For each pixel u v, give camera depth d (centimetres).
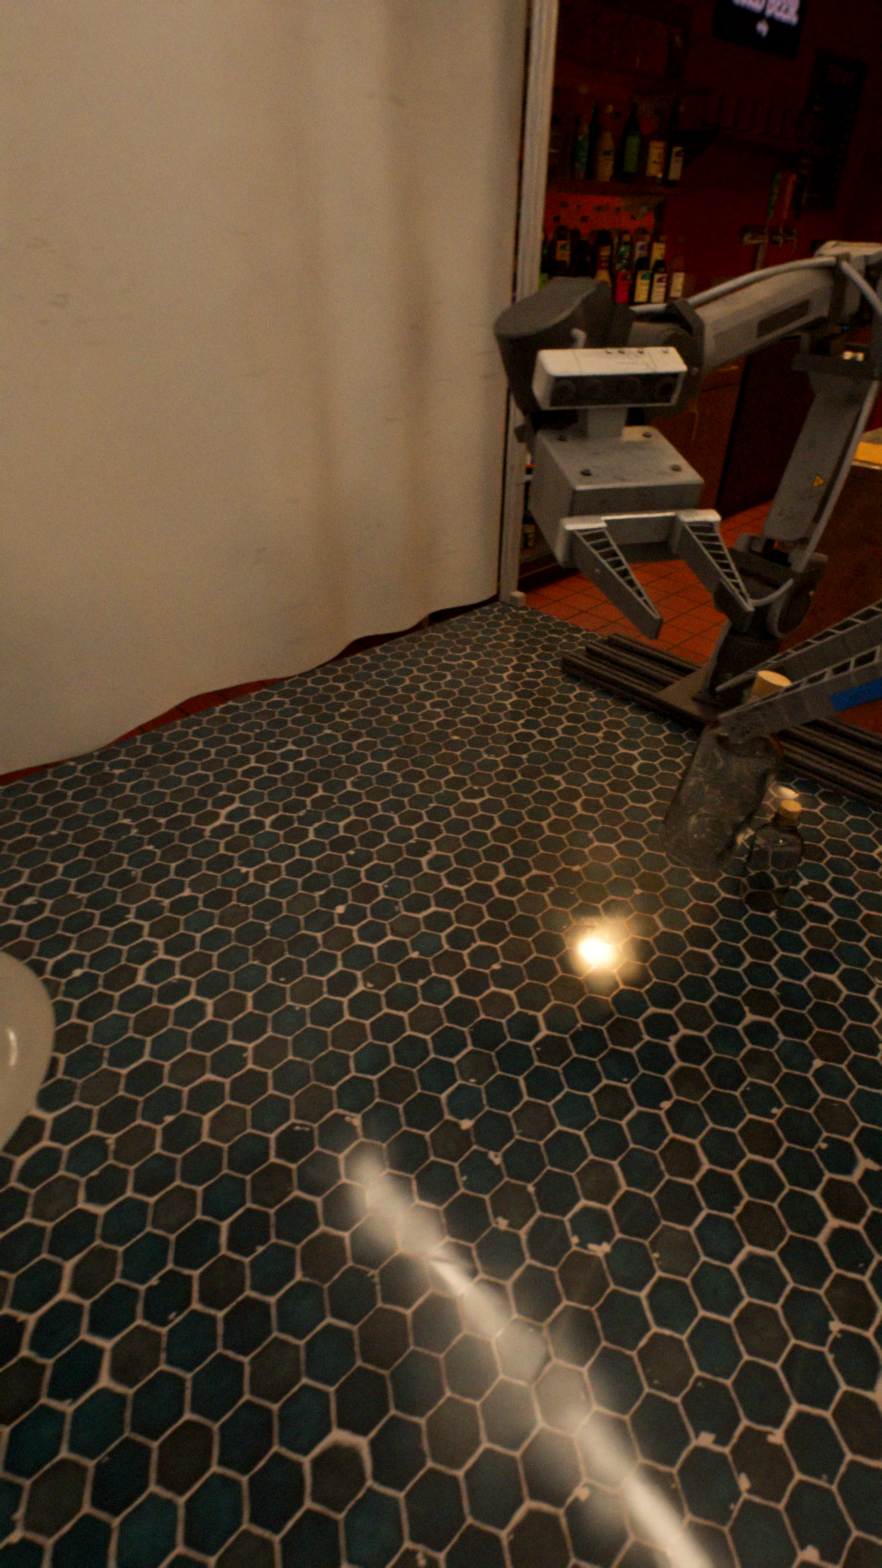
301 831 72.4
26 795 76.4
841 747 82.4
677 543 46.4
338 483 93.5
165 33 61.4
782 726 33.1
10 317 63.2
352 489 95.5
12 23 56.5
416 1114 49.2
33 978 56.6
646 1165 46.7
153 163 65.3
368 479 95.6
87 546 75.3
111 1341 38.9
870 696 30.8
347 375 87.9
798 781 80.1
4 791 76.9
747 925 63.2
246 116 67.7
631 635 307.5
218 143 66.7
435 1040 53.7
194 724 87.9
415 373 93.3
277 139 70.8
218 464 80.7
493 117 84.5
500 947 60.9
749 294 59.8
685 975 58.8
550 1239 43.2
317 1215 44.0
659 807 76.2
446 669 99.9
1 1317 39.7
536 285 94.4
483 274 92.7
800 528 76.3
